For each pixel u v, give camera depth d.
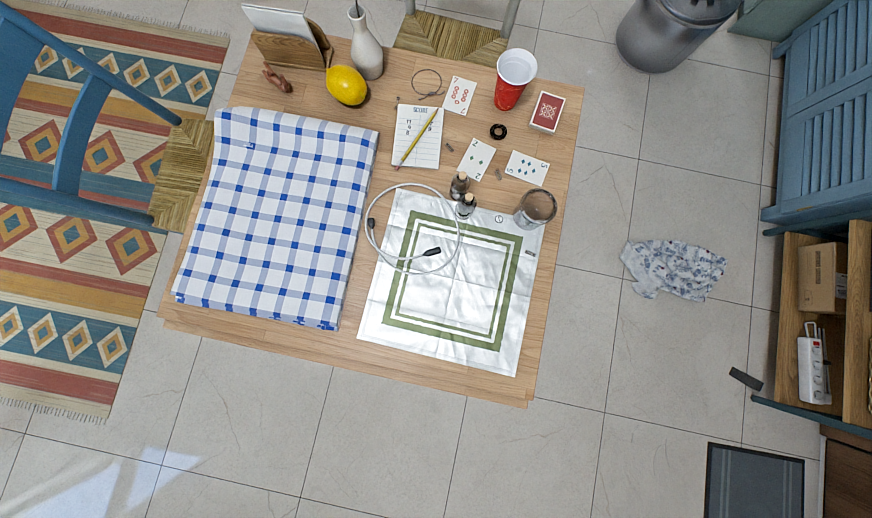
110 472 1.273
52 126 1.470
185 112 1.488
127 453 1.283
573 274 1.408
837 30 1.285
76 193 0.780
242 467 1.281
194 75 1.515
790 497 1.285
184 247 0.651
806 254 1.291
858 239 1.116
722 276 1.415
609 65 1.555
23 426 1.292
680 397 1.341
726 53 1.572
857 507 1.183
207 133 0.995
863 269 1.101
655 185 1.471
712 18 1.250
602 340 1.370
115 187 1.433
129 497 1.261
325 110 0.697
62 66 1.513
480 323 0.635
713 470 1.296
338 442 1.299
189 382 1.324
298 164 0.665
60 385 1.312
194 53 1.531
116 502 1.258
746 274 1.418
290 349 0.649
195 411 1.309
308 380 1.331
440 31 1.059
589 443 1.311
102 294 1.366
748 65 1.564
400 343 0.628
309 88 0.704
